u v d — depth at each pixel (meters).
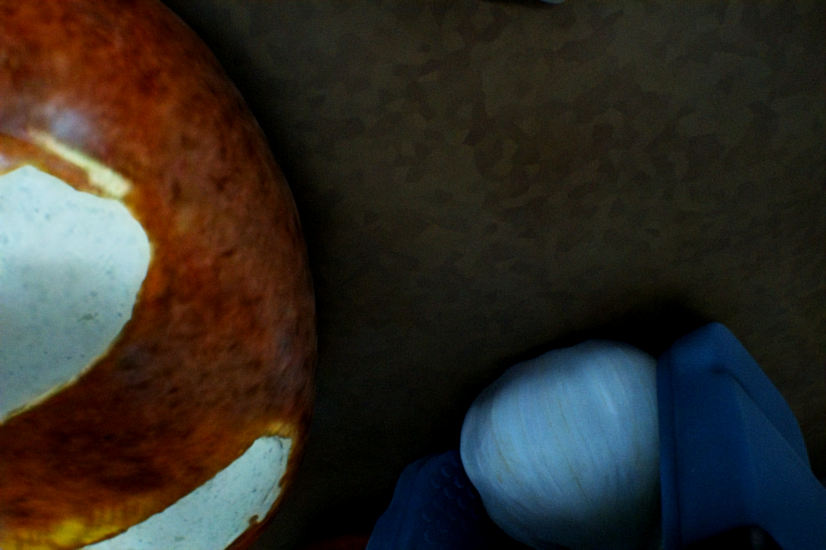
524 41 0.096
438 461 0.146
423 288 0.131
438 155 0.109
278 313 0.085
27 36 0.059
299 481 0.183
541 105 0.104
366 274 0.127
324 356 0.144
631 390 0.121
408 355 0.146
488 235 0.123
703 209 0.122
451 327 0.140
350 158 0.109
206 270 0.073
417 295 0.133
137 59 0.066
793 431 0.117
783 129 0.110
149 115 0.066
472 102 0.103
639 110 0.106
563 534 0.124
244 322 0.080
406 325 0.139
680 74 0.101
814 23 0.096
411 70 0.098
